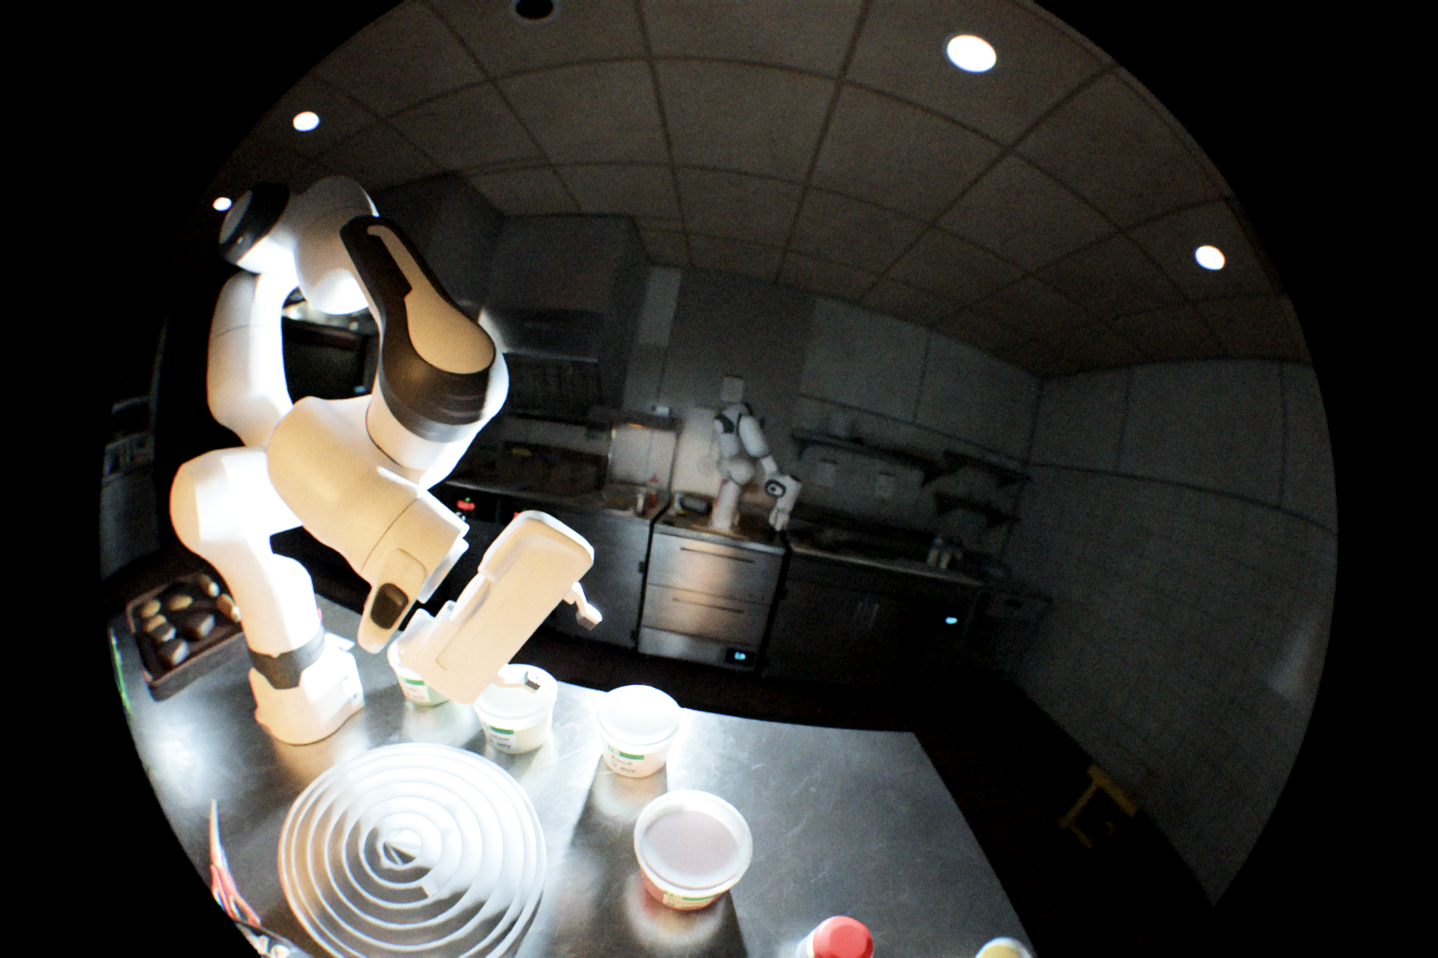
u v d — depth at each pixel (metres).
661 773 0.452
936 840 0.370
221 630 0.322
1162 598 1.200
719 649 2.006
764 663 1.996
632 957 0.212
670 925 0.252
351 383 4.668
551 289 1.747
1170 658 1.066
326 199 0.153
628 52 0.556
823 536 1.859
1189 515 1.069
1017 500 2.587
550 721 0.465
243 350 0.180
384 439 0.216
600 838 0.336
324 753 0.282
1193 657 0.918
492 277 1.717
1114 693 1.381
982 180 0.820
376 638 0.183
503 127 0.853
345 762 0.244
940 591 1.884
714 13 0.399
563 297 1.759
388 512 0.206
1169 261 0.566
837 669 2.004
